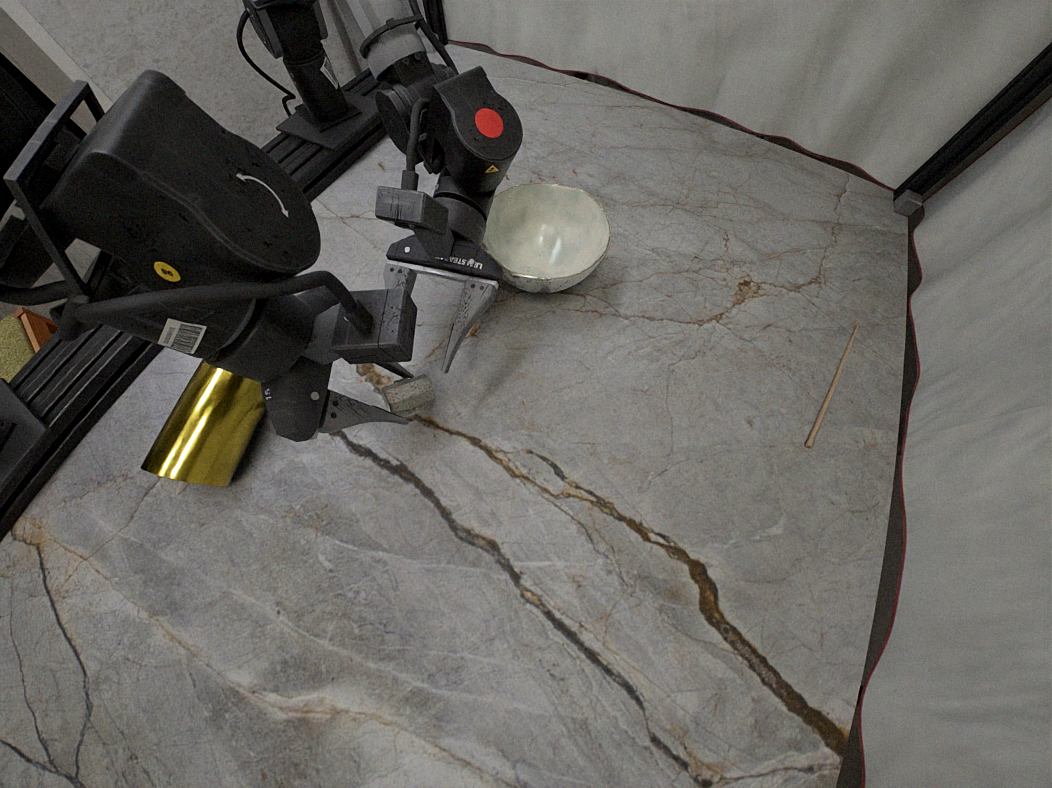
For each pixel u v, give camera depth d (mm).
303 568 312
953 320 369
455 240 307
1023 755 160
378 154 536
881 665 276
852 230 488
